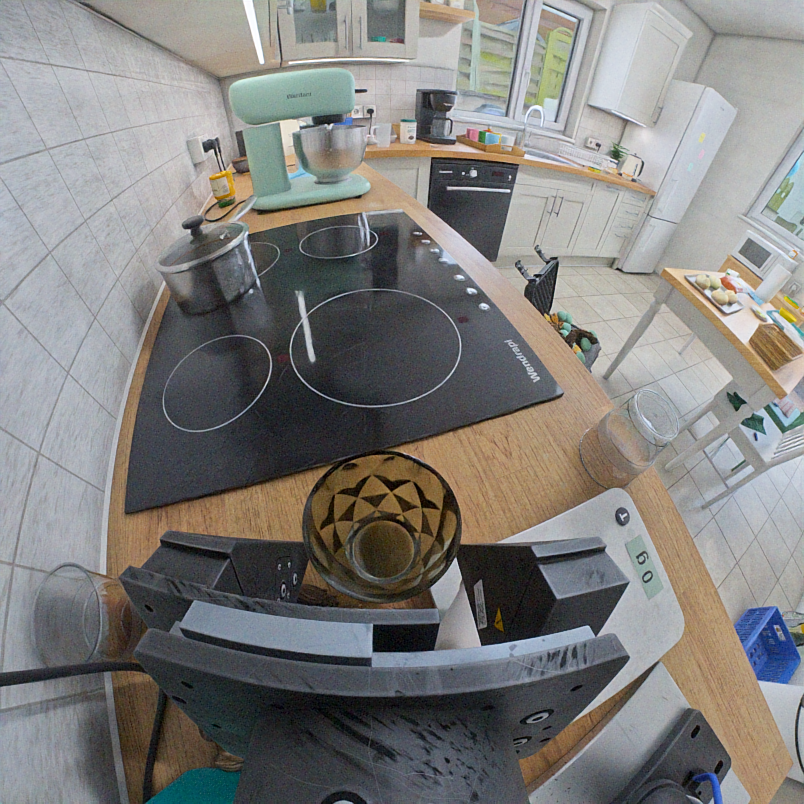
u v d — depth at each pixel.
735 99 1.016
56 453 0.185
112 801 0.084
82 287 0.242
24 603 0.109
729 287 0.953
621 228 2.010
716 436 0.919
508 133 1.662
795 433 0.744
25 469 0.146
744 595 0.818
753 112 0.957
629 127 1.584
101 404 0.268
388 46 0.900
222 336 0.373
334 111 0.516
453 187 1.442
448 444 0.297
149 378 0.333
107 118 0.241
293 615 0.053
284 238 0.540
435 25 0.973
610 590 0.060
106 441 0.266
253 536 0.241
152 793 0.101
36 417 0.167
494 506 0.262
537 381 0.337
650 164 1.603
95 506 0.222
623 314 1.988
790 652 0.533
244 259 0.396
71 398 0.217
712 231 1.779
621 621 0.181
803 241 1.083
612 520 0.232
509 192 1.583
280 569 0.109
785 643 0.563
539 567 0.071
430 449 0.294
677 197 1.673
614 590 0.061
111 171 0.276
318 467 0.279
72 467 0.203
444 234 0.563
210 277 0.364
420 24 0.960
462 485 0.274
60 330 0.206
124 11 0.179
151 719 0.137
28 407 0.159
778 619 0.617
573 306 1.972
